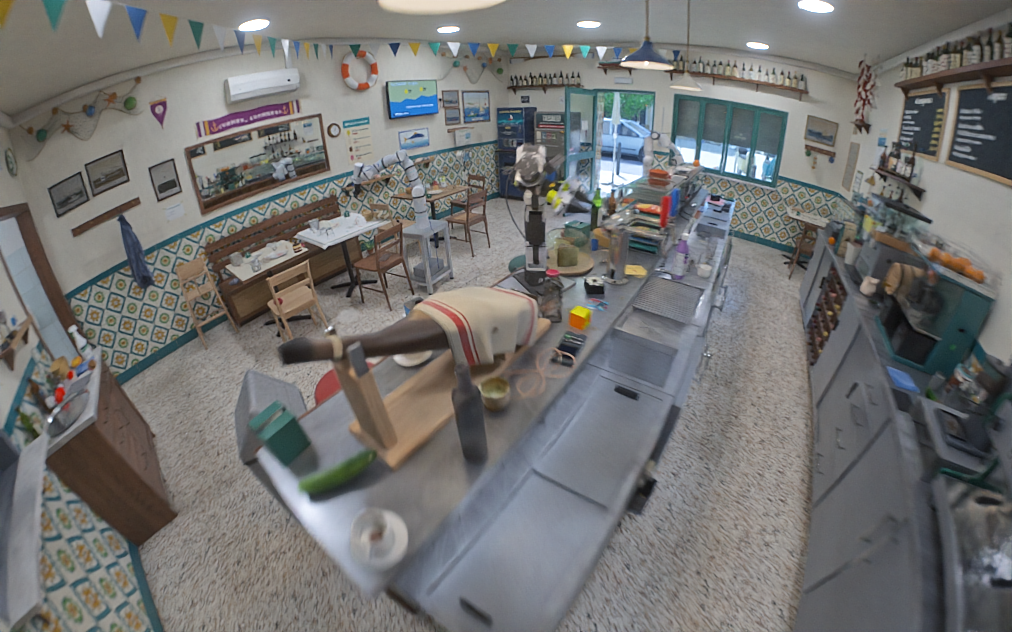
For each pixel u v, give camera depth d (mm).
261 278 3291
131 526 1136
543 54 5351
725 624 1076
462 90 5214
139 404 2165
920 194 1515
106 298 2085
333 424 873
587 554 748
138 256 2223
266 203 3397
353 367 637
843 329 1814
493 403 892
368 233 4779
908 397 964
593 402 1191
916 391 976
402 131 4616
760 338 2844
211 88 2360
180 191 2500
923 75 1169
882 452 924
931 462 625
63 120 1198
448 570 735
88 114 1347
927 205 1435
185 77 2080
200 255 2908
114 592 687
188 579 1124
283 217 3596
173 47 1640
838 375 1731
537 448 1035
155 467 1515
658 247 1698
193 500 1545
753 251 4605
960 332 869
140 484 1211
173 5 1047
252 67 2615
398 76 4182
